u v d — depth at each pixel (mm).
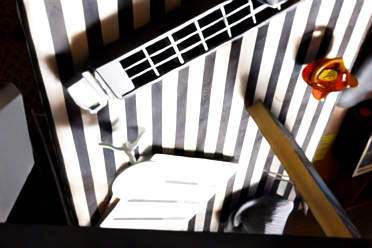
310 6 499
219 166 641
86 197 596
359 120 779
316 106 646
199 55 454
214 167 638
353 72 680
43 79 440
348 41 568
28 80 1435
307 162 589
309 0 492
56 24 397
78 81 424
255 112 579
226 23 437
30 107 1516
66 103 466
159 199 645
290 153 535
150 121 536
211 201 733
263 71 549
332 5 511
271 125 561
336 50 571
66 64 432
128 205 623
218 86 537
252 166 701
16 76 1407
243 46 505
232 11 431
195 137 593
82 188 579
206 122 579
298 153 554
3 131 88
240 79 544
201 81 519
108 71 428
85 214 623
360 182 916
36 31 396
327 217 488
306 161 585
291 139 608
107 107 493
